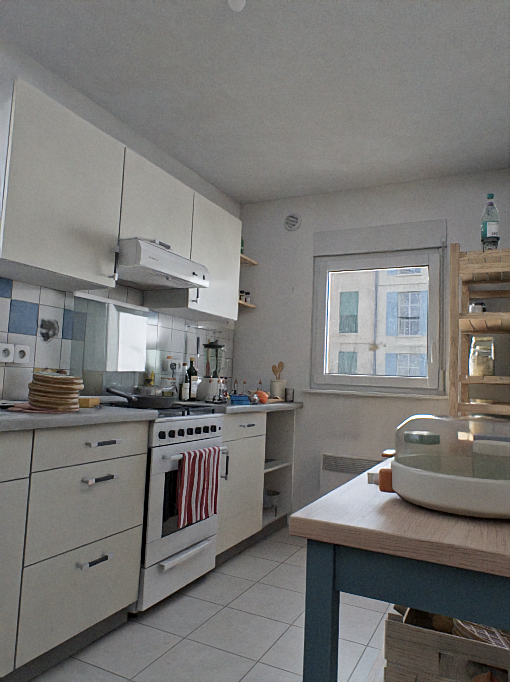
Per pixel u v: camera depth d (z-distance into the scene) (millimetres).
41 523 1668
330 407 3624
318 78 2384
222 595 2423
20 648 1594
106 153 2293
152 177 2592
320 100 2569
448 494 726
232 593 2450
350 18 1984
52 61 2342
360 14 1960
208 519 2556
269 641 2014
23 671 1668
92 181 2215
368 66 2278
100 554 1910
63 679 1707
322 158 3231
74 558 1795
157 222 2629
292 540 3309
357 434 3516
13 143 1859
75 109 2559
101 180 2264
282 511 3582
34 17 2055
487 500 705
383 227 3576
